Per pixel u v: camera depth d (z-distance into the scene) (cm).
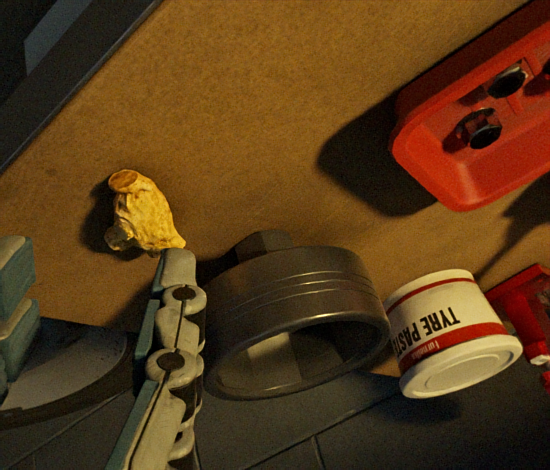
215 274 42.7
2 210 31.7
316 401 86.5
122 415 112.4
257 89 29.5
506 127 36.8
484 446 70.5
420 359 49.5
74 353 88.9
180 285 21.5
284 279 33.4
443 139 36.1
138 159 31.2
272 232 39.7
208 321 34.6
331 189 38.0
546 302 59.6
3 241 23.1
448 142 36.5
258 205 37.3
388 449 77.9
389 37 29.0
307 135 33.2
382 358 67.0
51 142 28.7
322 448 84.0
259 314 32.7
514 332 72.1
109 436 113.2
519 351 50.9
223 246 40.0
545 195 46.1
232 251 40.8
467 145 35.3
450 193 36.3
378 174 38.0
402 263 49.1
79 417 120.4
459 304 50.3
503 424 69.8
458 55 30.3
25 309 24.2
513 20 29.2
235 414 95.3
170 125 29.9
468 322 49.3
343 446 82.1
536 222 49.5
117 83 27.0
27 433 130.5
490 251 51.7
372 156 36.3
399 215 42.8
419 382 51.1
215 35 26.3
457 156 37.9
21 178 30.1
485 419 71.2
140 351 18.4
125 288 41.1
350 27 27.9
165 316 20.0
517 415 69.1
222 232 38.7
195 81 28.0
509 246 51.9
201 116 29.9
